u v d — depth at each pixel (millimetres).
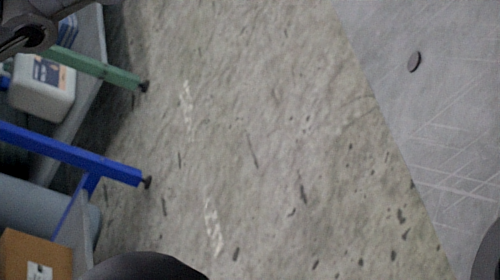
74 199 3646
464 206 497
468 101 522
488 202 483
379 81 601
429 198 524
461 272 483
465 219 493
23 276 3308
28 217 3834
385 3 624
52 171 4114
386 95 590
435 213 515
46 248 3437
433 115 544
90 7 4381
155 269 118
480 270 265
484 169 493
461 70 535
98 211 3966
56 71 4168
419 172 539
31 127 4587
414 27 587
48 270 3374
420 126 551
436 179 524
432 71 558
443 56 553
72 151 3562
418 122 554
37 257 3391
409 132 558
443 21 564
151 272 117
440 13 569
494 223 267
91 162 3581
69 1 457
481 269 265
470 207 493
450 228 501
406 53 586
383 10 623
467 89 525
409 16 596
